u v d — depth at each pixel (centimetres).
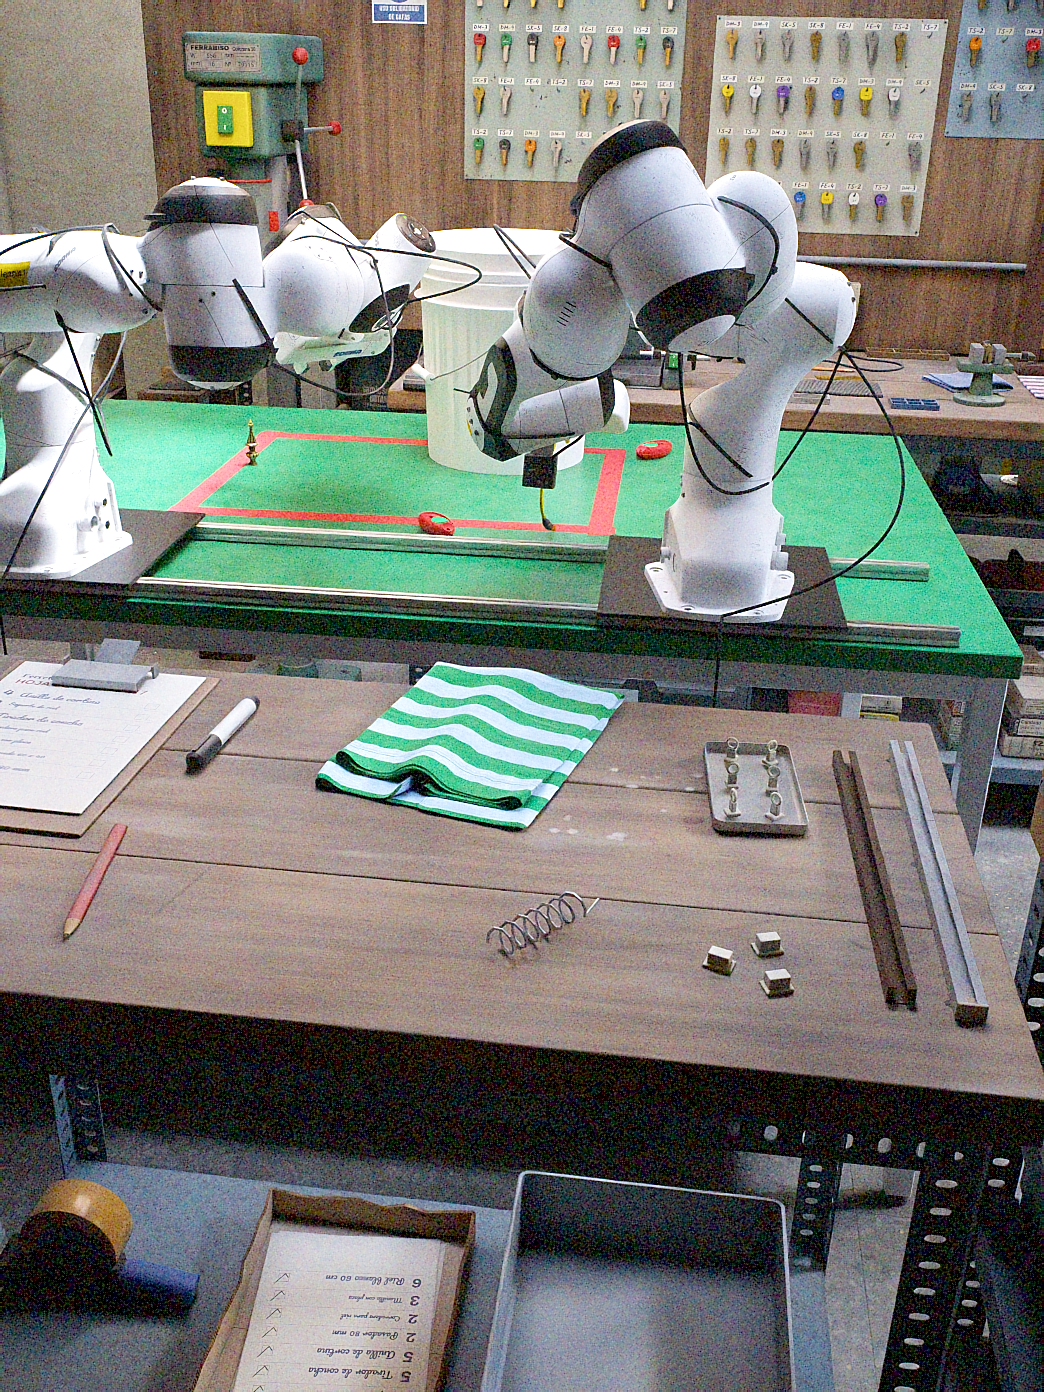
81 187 540.0
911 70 286.0
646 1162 202.9
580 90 294.1
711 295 123.0
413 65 298.7
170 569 179.0
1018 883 274.6
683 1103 89.8
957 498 345.7
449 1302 152.4
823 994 95.2
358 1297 152.5
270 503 206.2
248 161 276.6
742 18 286.2
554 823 116.0
